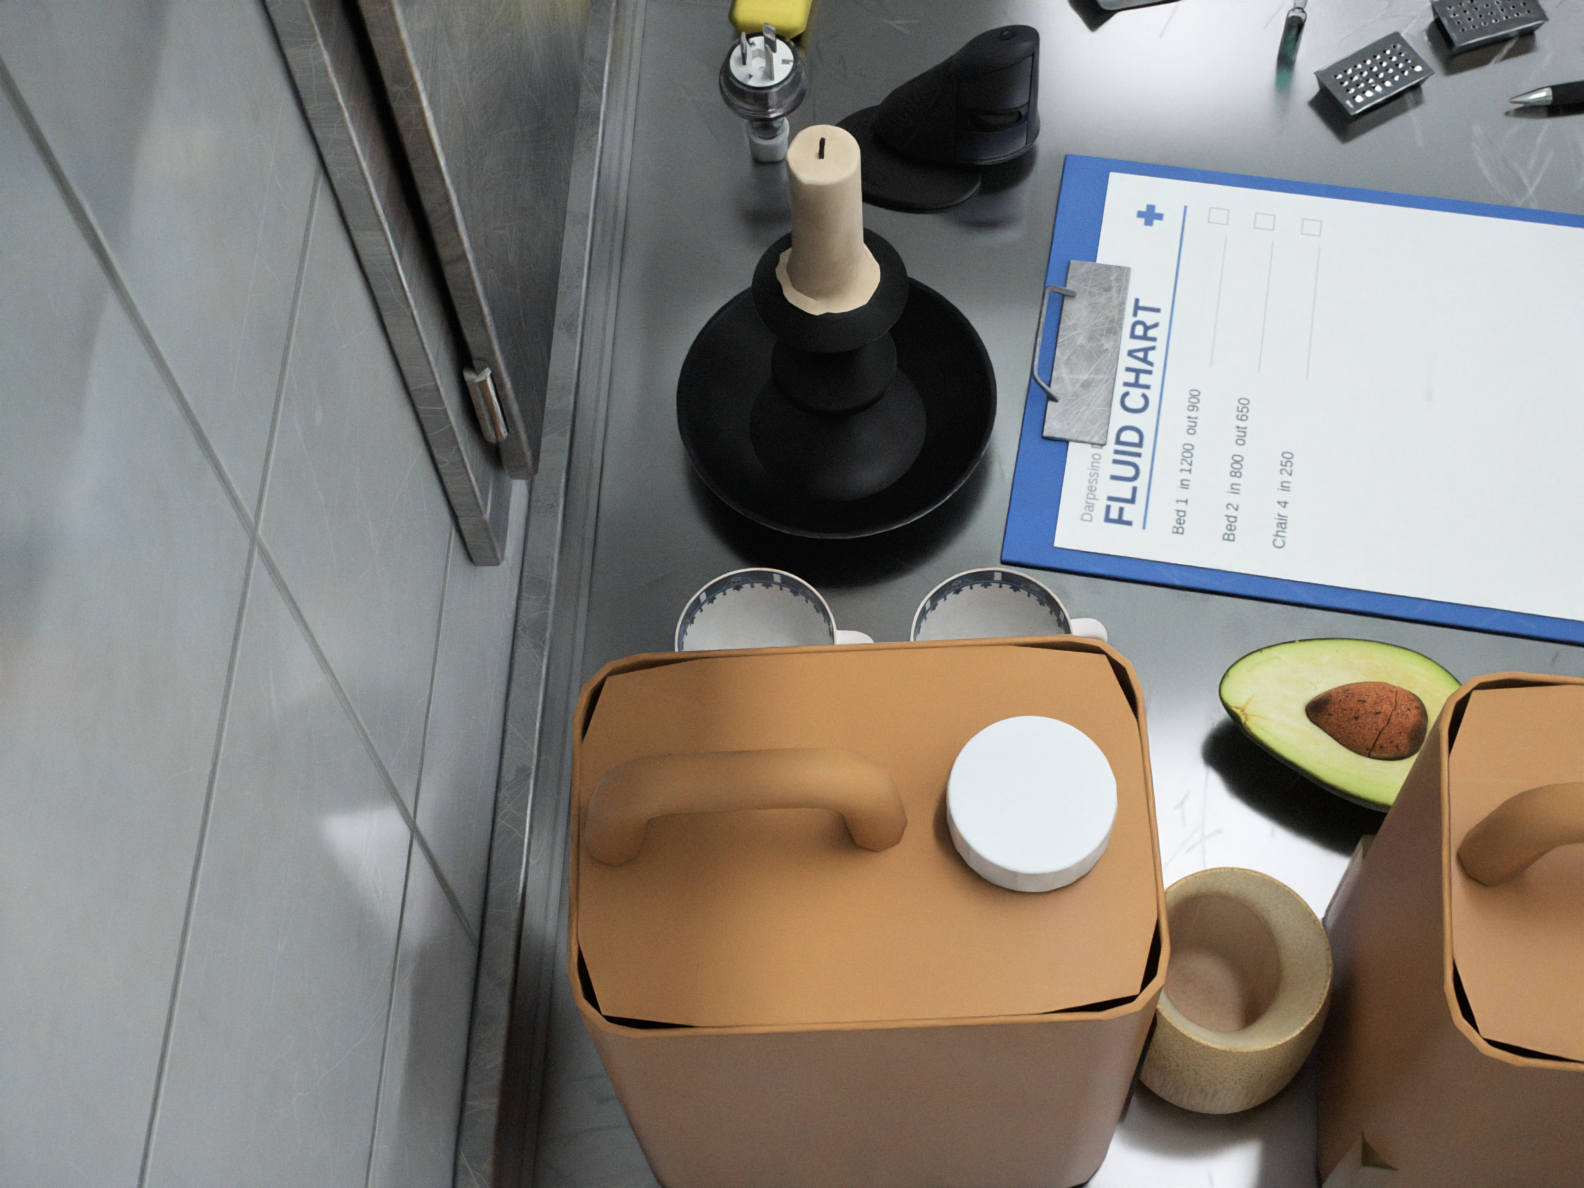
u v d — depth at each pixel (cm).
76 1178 44.8
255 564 55.9
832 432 101.7
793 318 92.0
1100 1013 66.2
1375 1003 77.0
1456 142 109.1
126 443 46.8
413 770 73.5
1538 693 70.3
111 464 46.0
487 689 85.5
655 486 102.3
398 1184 72.4
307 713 60.8
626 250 108.4
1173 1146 87.6
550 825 90.7
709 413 102.4
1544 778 68.9
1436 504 99.5
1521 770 69.1
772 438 102.9
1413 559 98.4
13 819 41.4
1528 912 67.0
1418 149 109.0
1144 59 112.3
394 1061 71.6
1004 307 105.9
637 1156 88.4
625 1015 66.9
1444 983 66.2
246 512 55.1
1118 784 69.3
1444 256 105.6
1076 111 111.0
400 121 62.8
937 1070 70.6
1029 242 107.5
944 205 108.5
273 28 56.4
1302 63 111.7
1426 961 68.9
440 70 63.8
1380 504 99.7
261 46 55.6
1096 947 67.0
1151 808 69.0
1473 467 100.3
